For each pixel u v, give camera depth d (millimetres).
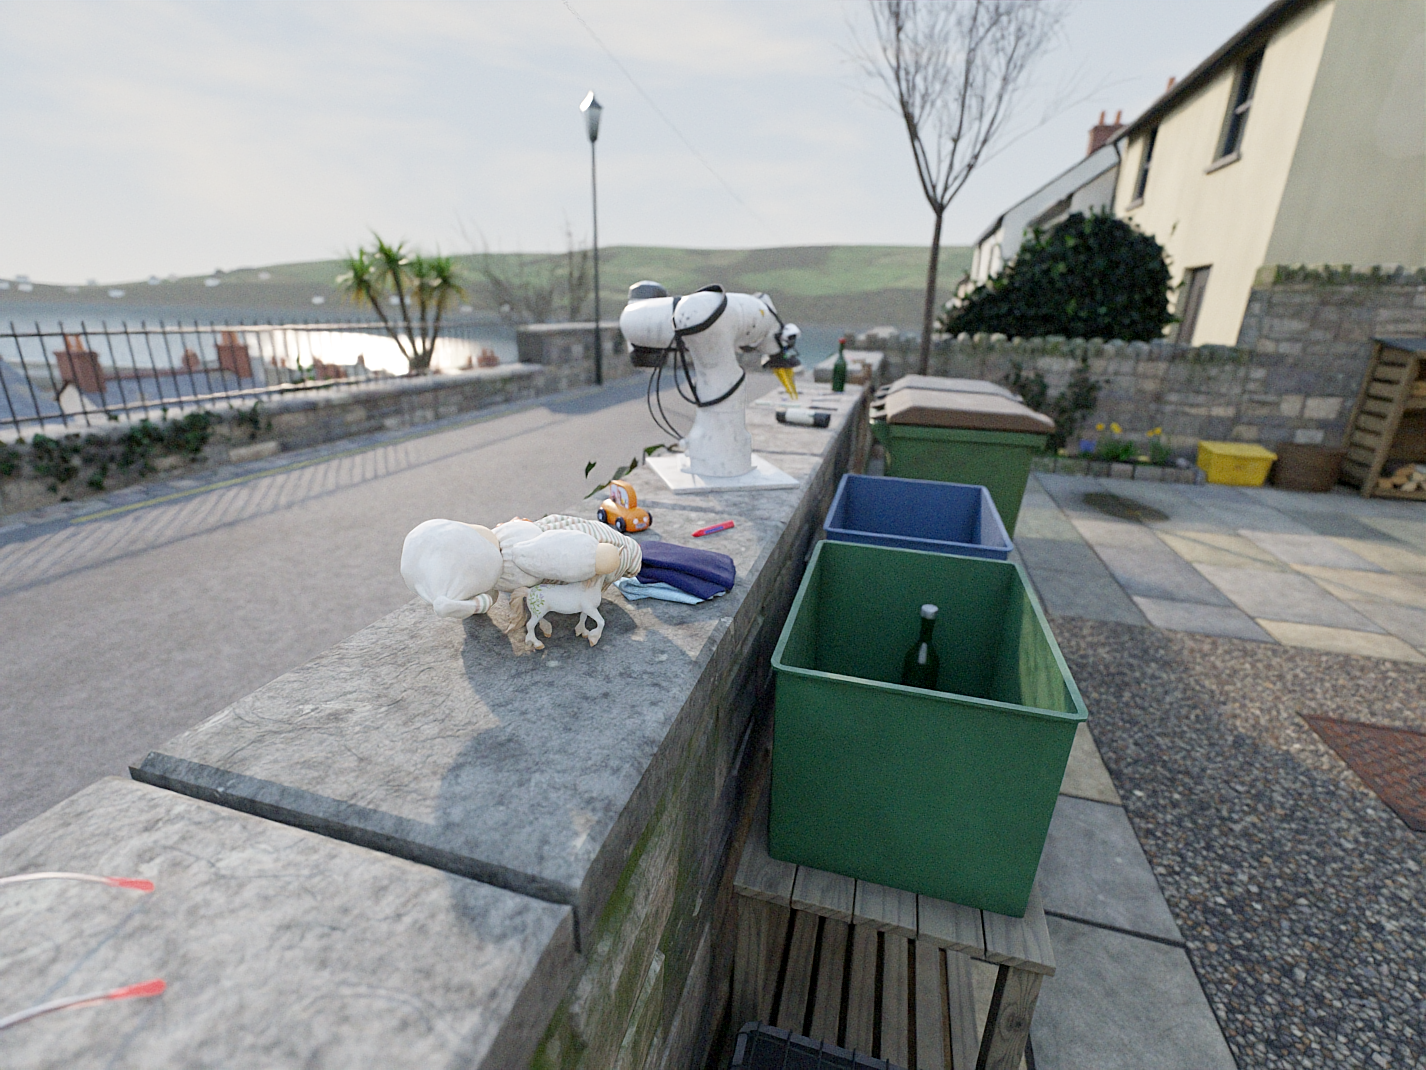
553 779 542
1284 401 5726
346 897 429
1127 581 3514
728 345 1376
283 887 435
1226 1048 1264
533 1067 467
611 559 709
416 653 727
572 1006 519
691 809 841
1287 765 2088
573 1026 526
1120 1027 1295
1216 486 5603
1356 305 5395
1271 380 5703
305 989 371
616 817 514
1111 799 1912
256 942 397
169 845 466
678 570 890
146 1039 343
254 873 445
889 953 1345
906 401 2239
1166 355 5867
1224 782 2002
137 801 505
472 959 391
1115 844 1747
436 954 394
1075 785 1965
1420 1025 1320
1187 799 1926
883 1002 1249
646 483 1451
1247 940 1491
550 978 421
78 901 421
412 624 793
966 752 862
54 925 405
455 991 373
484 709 631
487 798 519
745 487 1412
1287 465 5505
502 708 634
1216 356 5767
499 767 554
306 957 389
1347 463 5638
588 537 710
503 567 705
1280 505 5070
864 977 1295
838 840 967
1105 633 2931
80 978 374
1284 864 1704
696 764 825
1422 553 4079
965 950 889
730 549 1070
